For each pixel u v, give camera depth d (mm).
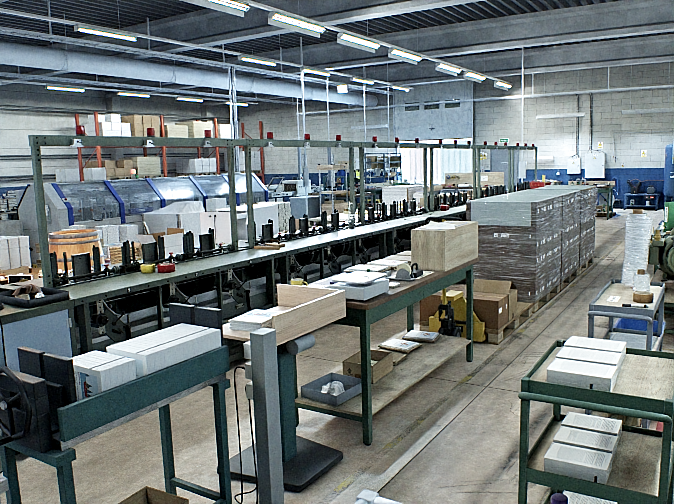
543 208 6865
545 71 18552
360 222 8372
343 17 11072
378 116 23916
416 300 4318
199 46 12654
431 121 22698
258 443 2916
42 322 3760
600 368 2186
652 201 19205
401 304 4118
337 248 7463
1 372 2130
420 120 22923
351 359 4435
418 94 22823
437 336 5240
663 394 2076
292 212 16982
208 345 2760
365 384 3689
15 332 3612
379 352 4544
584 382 2134
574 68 18016
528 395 2114
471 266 5107
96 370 2286
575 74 19906
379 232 7392
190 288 6120
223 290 5395
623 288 3854
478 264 7075
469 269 5083
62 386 2202
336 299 3465
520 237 6769
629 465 2275
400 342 5061
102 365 2342
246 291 5507
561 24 13675
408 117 23163
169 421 3040
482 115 21739
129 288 4303
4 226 10176
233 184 5817
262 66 18222
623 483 2150
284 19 10190
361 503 1027
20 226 10421
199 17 12925
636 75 18951
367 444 3747
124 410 2334
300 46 15998
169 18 13330
